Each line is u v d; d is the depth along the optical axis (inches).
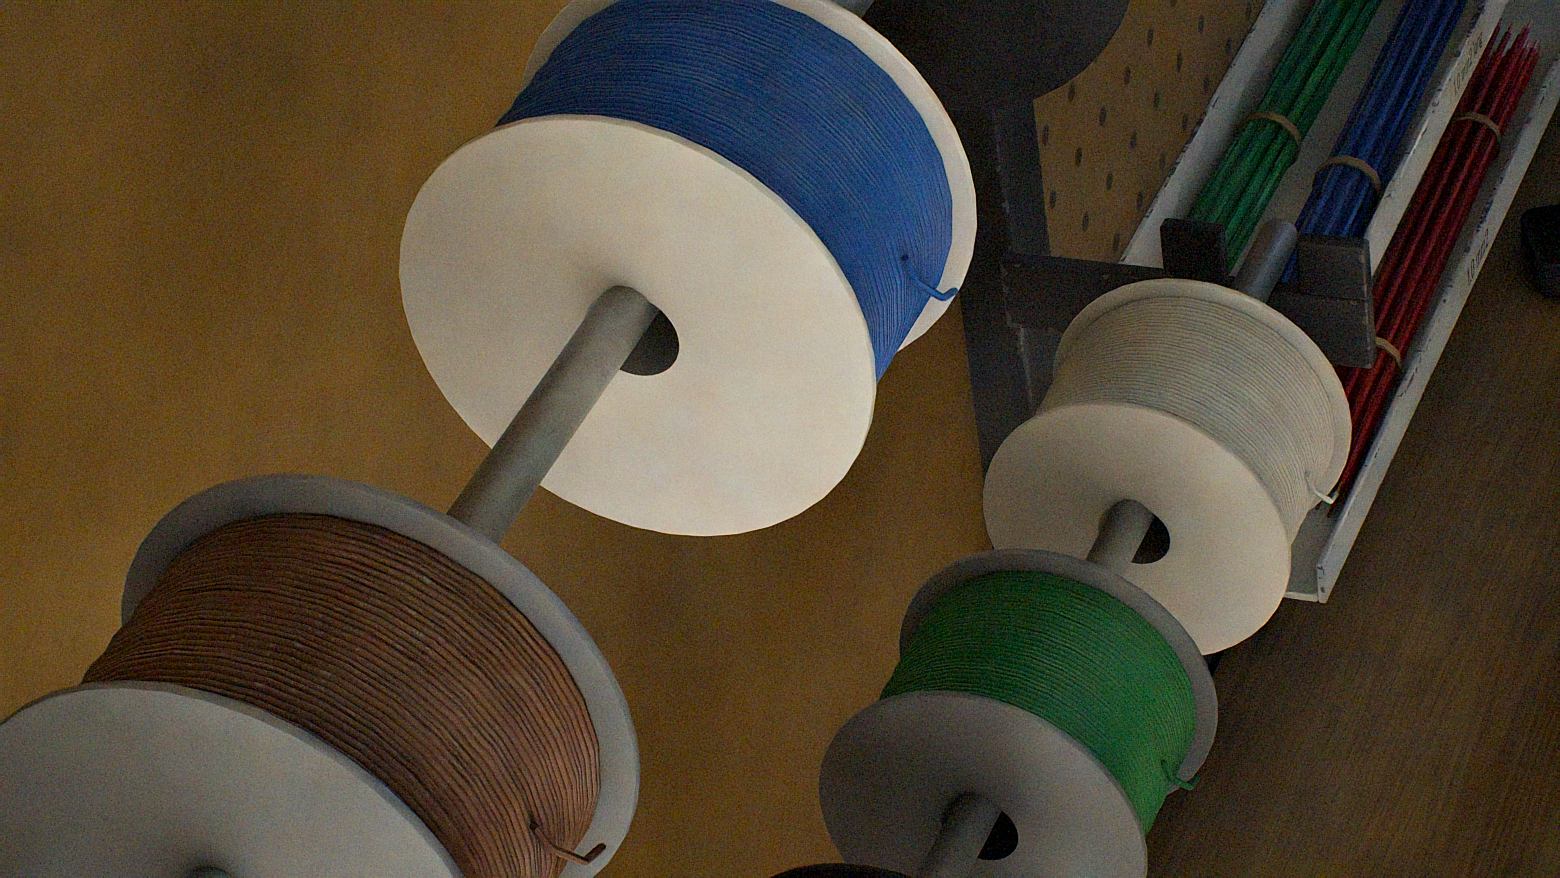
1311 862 64.03
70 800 30.07
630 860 46.29
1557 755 65.21
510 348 35.76
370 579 30.37
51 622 35.18
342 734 29.37
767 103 34.78
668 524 36.27
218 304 37.01
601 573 44.75
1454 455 71.25
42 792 30.13
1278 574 47.43
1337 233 61.23
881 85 35.57
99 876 30.43
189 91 36.16
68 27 34.36
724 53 35.09
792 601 49.58
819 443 35.15
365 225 39.23
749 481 35.66
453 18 40.30
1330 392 48.68
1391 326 64.46
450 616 30.39
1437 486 70.66
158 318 36.14
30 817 30.33
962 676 43.99
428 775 29.59
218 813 29.59
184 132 36.16
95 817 30.08
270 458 38.14
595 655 30.77
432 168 40.28
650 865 46.79
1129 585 44.87
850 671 51.50
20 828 30.44
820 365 34.67
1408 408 63.85
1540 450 71.08
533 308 35.41
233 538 30.99
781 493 35.62
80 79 34.61
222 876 29.90
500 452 33.35
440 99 40.26
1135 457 47.20
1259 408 47.64
